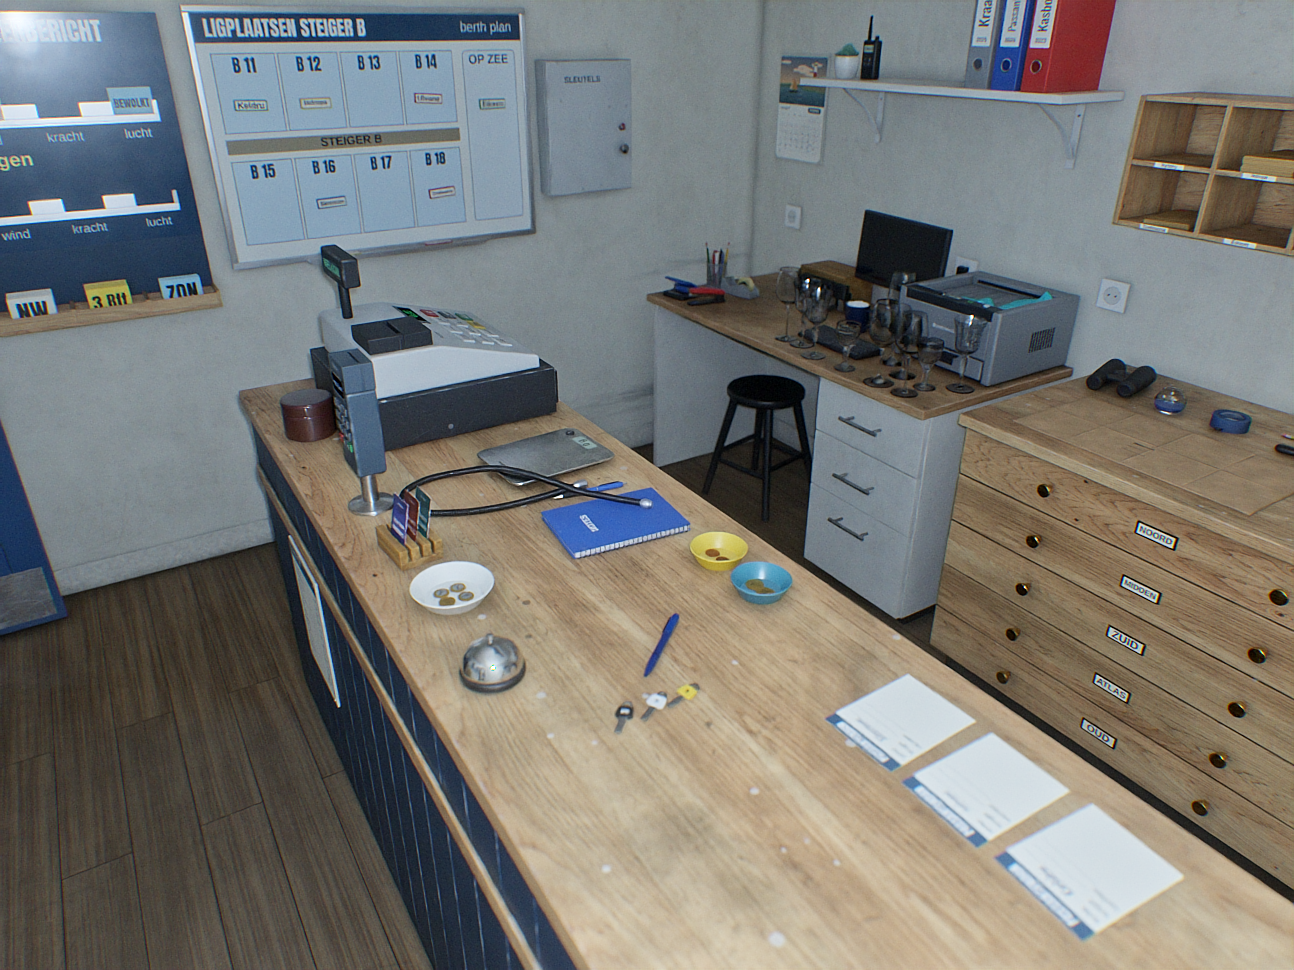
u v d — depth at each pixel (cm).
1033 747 104.5
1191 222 217.3
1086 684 215.5
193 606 289.4
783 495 357.6
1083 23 232.1
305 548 179.0
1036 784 99.3
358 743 183.6
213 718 242.7
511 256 333.5
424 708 114.5
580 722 108.3
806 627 125.4
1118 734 211.2
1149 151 222.9
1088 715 217.1
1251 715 183.2
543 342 354.4
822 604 130.3
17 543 267.5
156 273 272.4
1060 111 257.8
